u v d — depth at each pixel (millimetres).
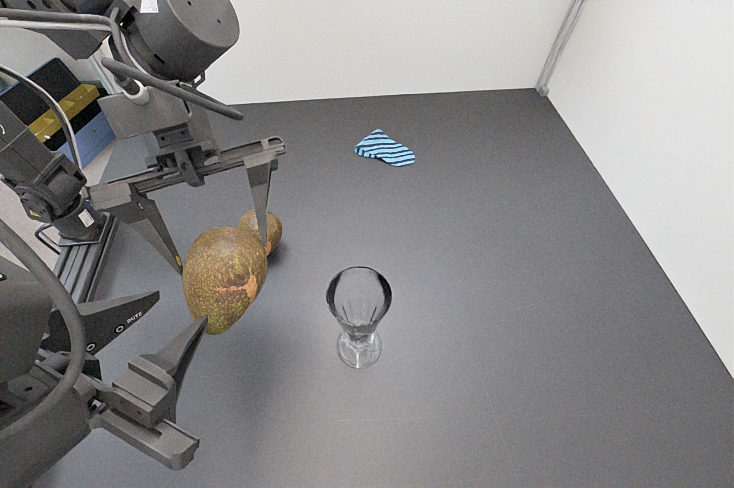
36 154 460
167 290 571
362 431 461
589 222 658
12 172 449
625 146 658
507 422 468
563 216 666
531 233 642
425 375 501
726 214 492
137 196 297
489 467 439
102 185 297
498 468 438
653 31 578
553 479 432
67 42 260
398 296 570
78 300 528
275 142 336
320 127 803
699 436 459
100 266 584
